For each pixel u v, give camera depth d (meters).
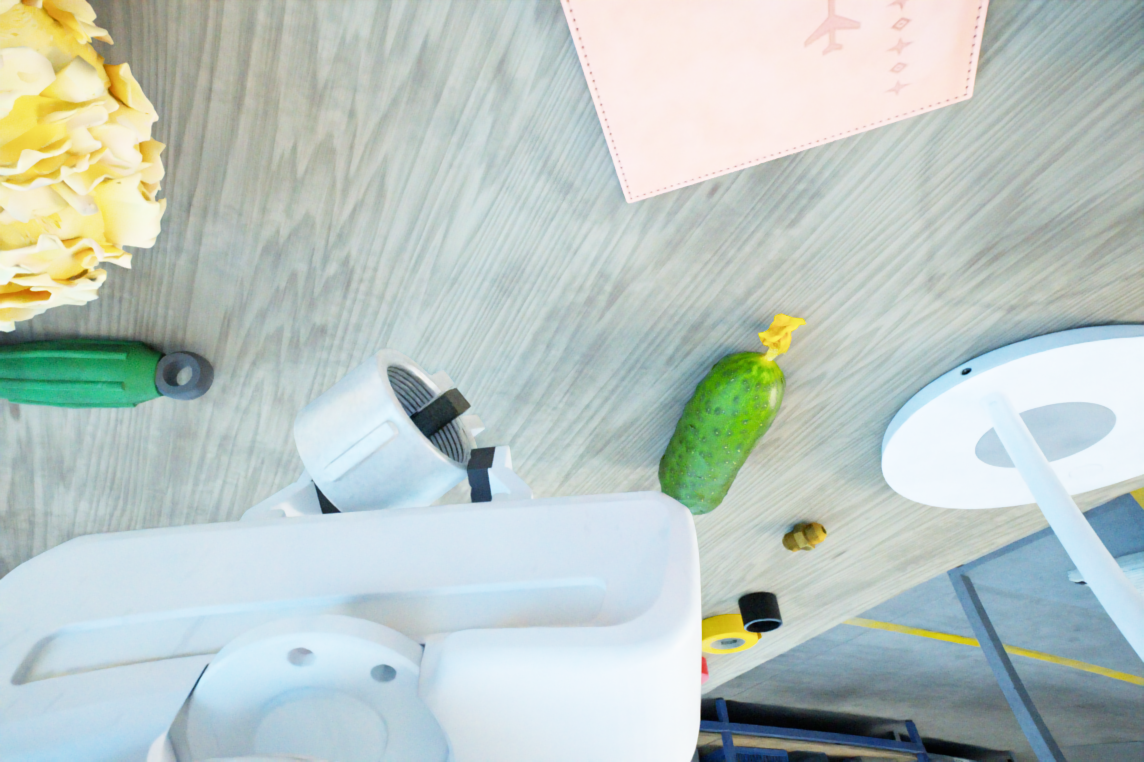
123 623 0.196
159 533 0.225
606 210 0.324
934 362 0.426
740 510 0.558
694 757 3.949
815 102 0.281
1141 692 3.857
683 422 0.422
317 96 0.275
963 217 0.342
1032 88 0.293
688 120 0.283
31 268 0.222
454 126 0.288
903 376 0.435
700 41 0.259
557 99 0.281
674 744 0.177
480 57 0.267
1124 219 0.350
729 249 0.347
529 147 0.297
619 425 0.458
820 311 0.386
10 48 0.192
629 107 0.277
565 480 0.508
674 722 0.174
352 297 0.357
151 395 0.363
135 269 0.336
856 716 4.337
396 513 0.225
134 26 0.255
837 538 0.605
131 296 0.348
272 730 0.174
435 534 0.214
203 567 0.209
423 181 0.307
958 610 3.055
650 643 0.164
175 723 0.176
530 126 0.290
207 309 0.358
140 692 0.173
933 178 0.323
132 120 0.237
